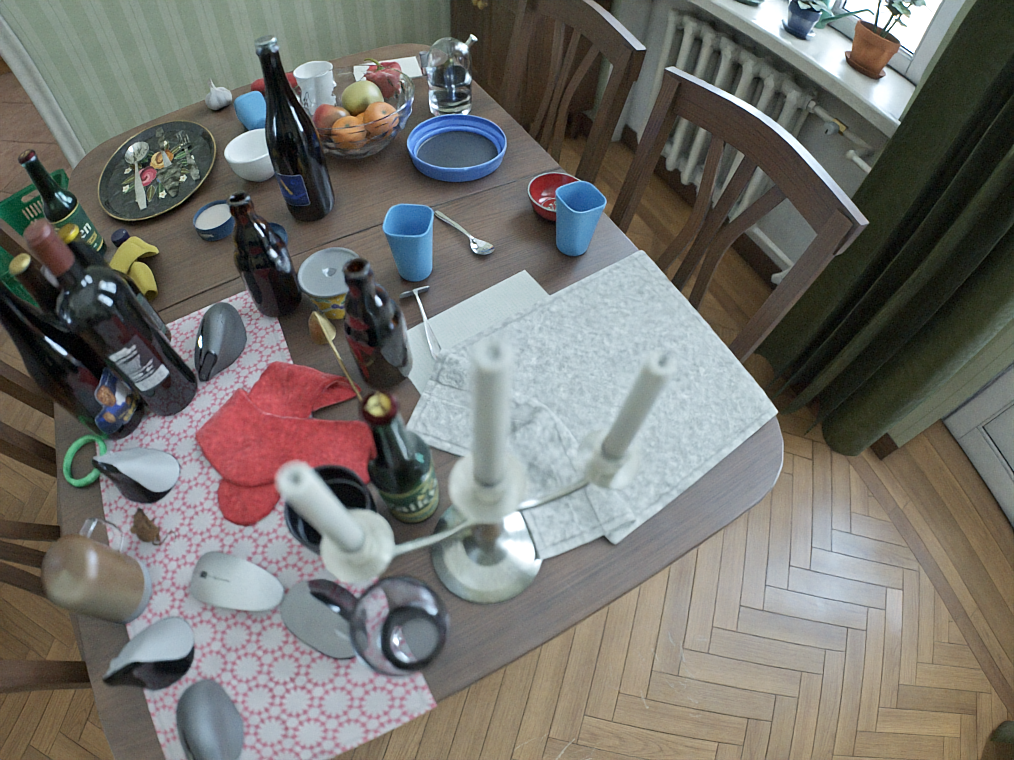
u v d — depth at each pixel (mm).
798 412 1535
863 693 1099
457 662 486
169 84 1676
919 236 962
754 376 1594
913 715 1055
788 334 1473
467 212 815
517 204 832
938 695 1078
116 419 544
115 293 444
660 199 2017
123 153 884
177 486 555
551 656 1152
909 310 1121
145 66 1559
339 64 1075
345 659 472
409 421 615
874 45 1028
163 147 858
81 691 985
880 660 1143
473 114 970
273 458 571
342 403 627
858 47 1076
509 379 235
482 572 517
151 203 804
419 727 1052
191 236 766
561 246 764
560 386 652
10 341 1503
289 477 247
